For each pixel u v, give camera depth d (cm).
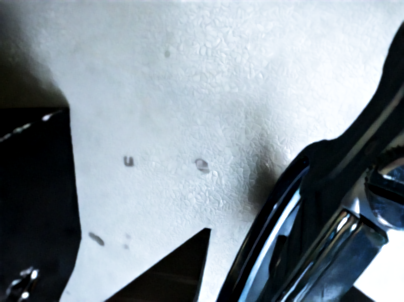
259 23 8.6
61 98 10.2
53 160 10.0
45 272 10.5
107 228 11.8
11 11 9.3
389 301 11.3
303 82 9.0
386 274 10.9
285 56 8.9
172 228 11.4
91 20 9.1
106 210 11.6
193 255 6.6
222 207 10.8
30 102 10.4
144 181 10.9
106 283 12.9
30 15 9.3
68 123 10.4
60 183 10.5
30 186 9.3
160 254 11.9
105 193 11.3
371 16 8.1
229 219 11.0
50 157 9.9
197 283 5.8
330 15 8.3
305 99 9.2
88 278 12.9
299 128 9.5
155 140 10.3
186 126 10.0
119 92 9.9
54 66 9.8
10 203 8.6
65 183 10.8
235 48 9.0
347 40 8.5
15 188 8.7
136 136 10.3
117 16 9.0
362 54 8.5
